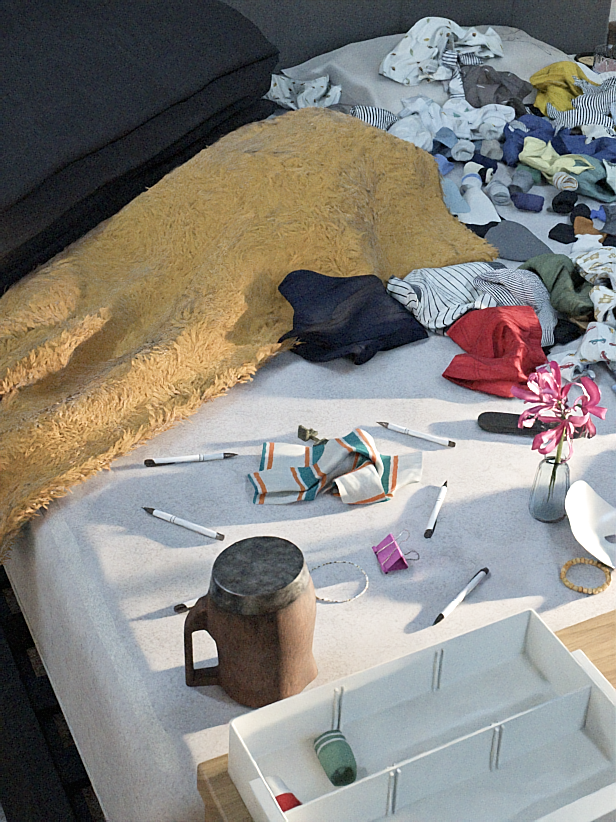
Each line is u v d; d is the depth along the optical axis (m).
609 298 2.625
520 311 2.560
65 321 2.337
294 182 2.655
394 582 1.967
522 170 3.195
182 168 2.724
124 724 1.716
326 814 1.370
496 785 1.467
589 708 1.543
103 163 2.635
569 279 2.665
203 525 2.032
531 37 3.889
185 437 2.218
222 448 2.201
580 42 4.157
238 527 2.037
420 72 3.469
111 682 1.766
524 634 1.634
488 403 2.400
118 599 1.877
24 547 2.076
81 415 2.137
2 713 1.959
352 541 2.036
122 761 1.715
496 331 2.500
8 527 1.996
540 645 1.614
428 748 1.502
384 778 1.398
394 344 2.509
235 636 1.676
